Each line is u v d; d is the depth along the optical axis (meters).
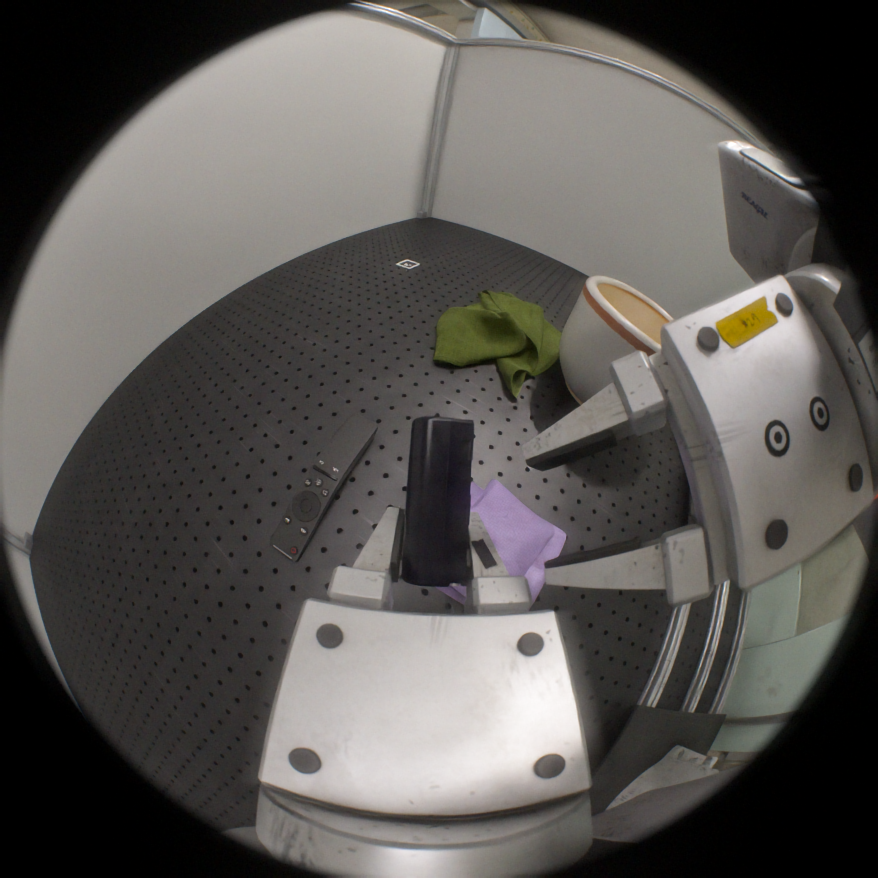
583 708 0.175
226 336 0.391
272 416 0.317
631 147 0.324
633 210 0.489
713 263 0.424
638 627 0.226
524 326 0.443
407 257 0.601
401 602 0.232
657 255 0.545
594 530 0.290
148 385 0.315
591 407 0.069
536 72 0.229
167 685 0.114
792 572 0.173
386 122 0.417
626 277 0.666
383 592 0.070
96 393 0.250
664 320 0.319
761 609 0.214
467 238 0.746
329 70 0.160
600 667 0.202
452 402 0.362
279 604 0.216
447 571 0.083
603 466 0.340
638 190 0.428
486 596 0.071
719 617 0.204
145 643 0.131
